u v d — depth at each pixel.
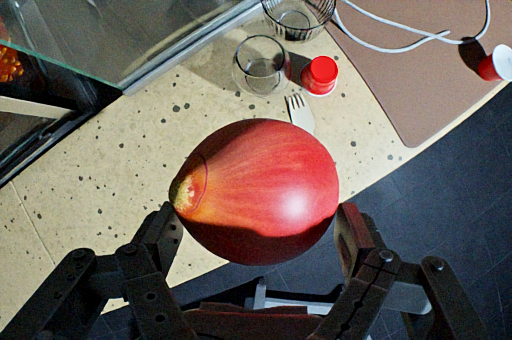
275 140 0.113
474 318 0.052
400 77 0.333
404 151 0.337
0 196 0.536
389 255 0.085
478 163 0.913
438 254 0.974
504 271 0.842
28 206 0.514
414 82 0.326
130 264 0.104
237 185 0.109
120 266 0.103
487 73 0.268
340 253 0.118
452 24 0.299
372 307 0.064
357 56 0.350
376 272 0.081
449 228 0.960
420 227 1.007
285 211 0.106
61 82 0.505
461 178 0.943
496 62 0.267
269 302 1.006
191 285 1.308
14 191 0.524
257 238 0.110
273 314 0.077
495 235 0.873
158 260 0.119
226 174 0.111
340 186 0.366
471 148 0.924
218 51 0.410
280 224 0.107
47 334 0.075
